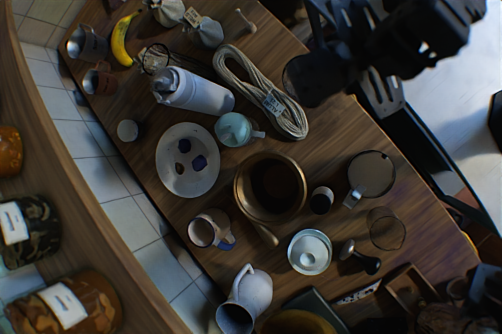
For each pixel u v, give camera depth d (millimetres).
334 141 609
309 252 576
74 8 814
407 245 577
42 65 778
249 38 647
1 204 287
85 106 845
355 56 260
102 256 341
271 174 634
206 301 697
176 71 461
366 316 618
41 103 384
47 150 361
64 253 370
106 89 751
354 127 592
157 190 771
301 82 255
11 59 391
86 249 351
